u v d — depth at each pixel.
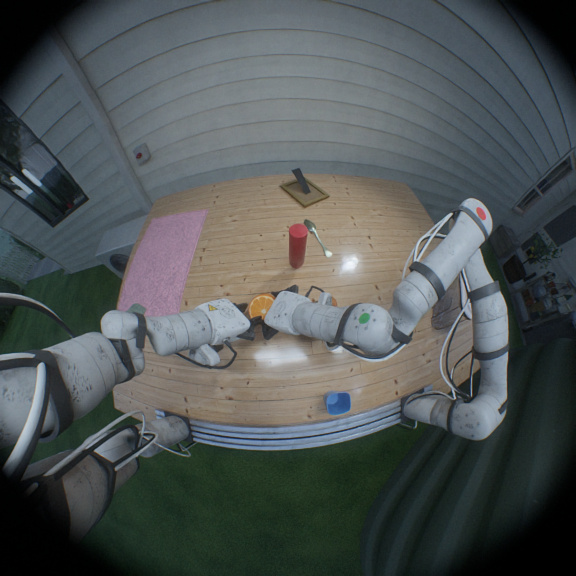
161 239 0.729
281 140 0.886
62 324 0.064
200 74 0.378
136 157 0.626
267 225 0.762
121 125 0.416
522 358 0.444
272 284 0.634
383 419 0.380
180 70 0.310
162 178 0.925
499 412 0.094
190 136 0.723
